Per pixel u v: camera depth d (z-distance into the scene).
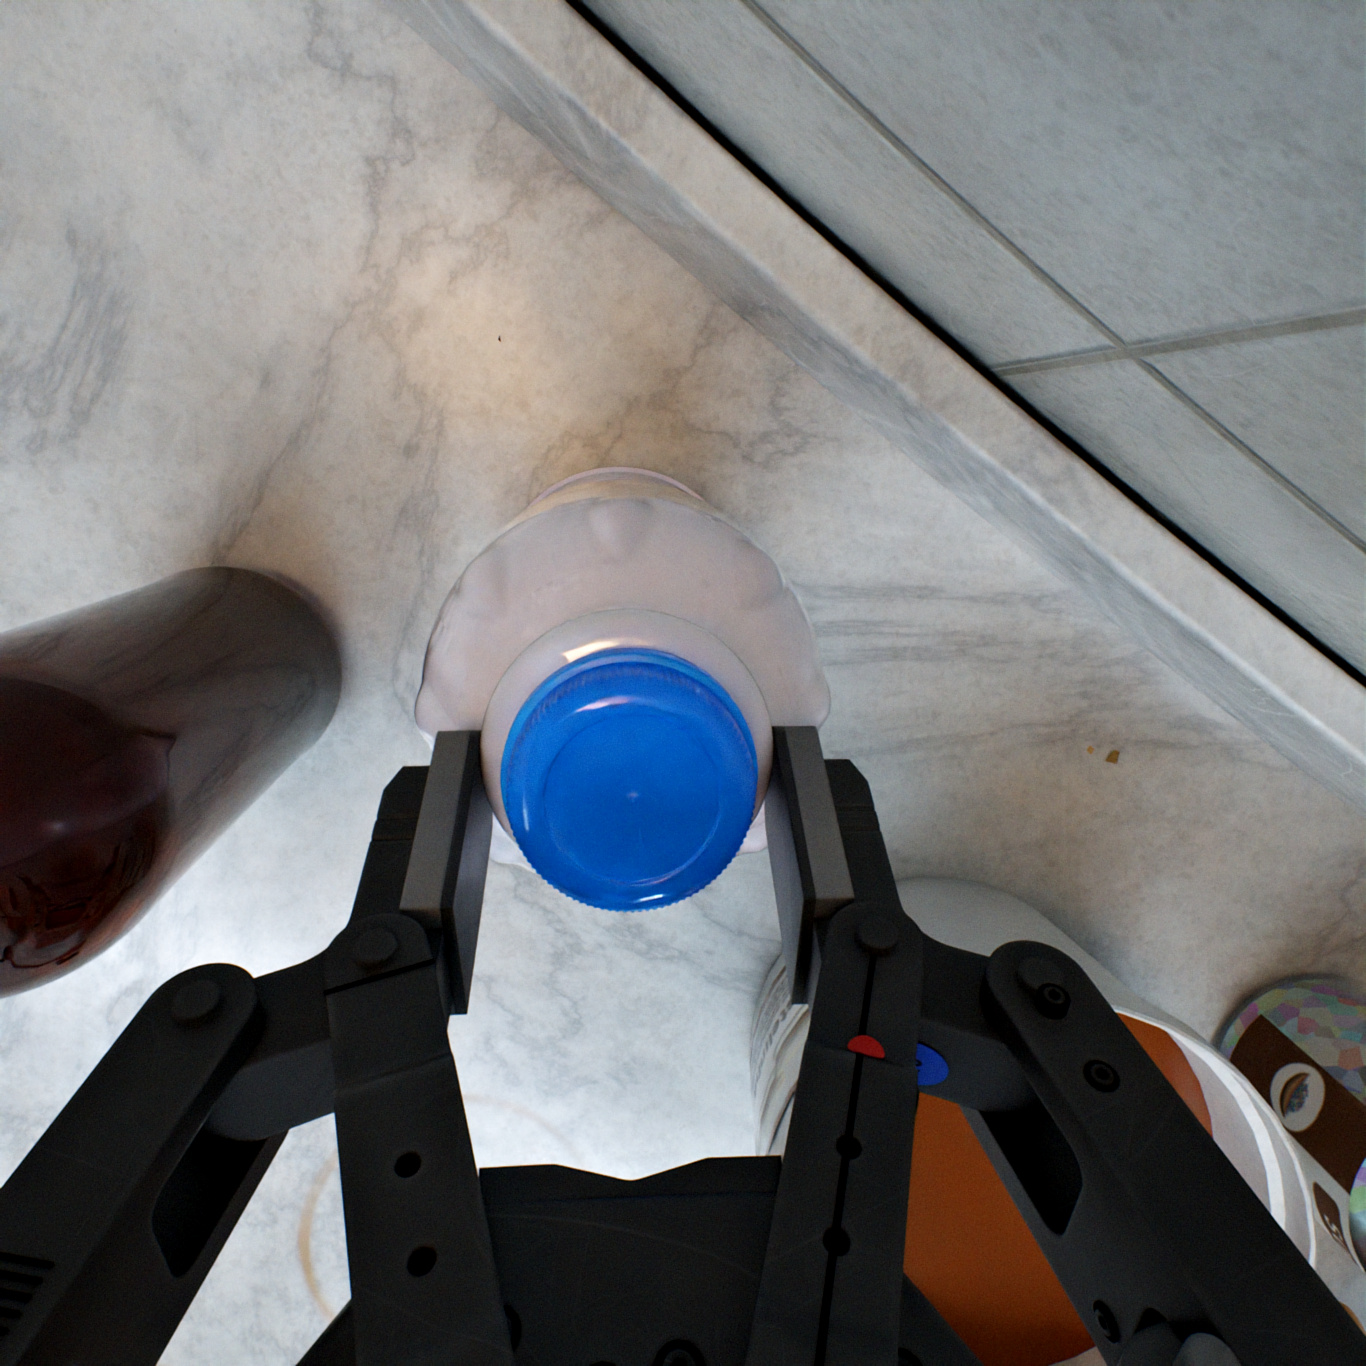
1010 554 0.383
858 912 0.142
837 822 0.156
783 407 0.368
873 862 0.155
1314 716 0.317
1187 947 0.418
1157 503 0.302
